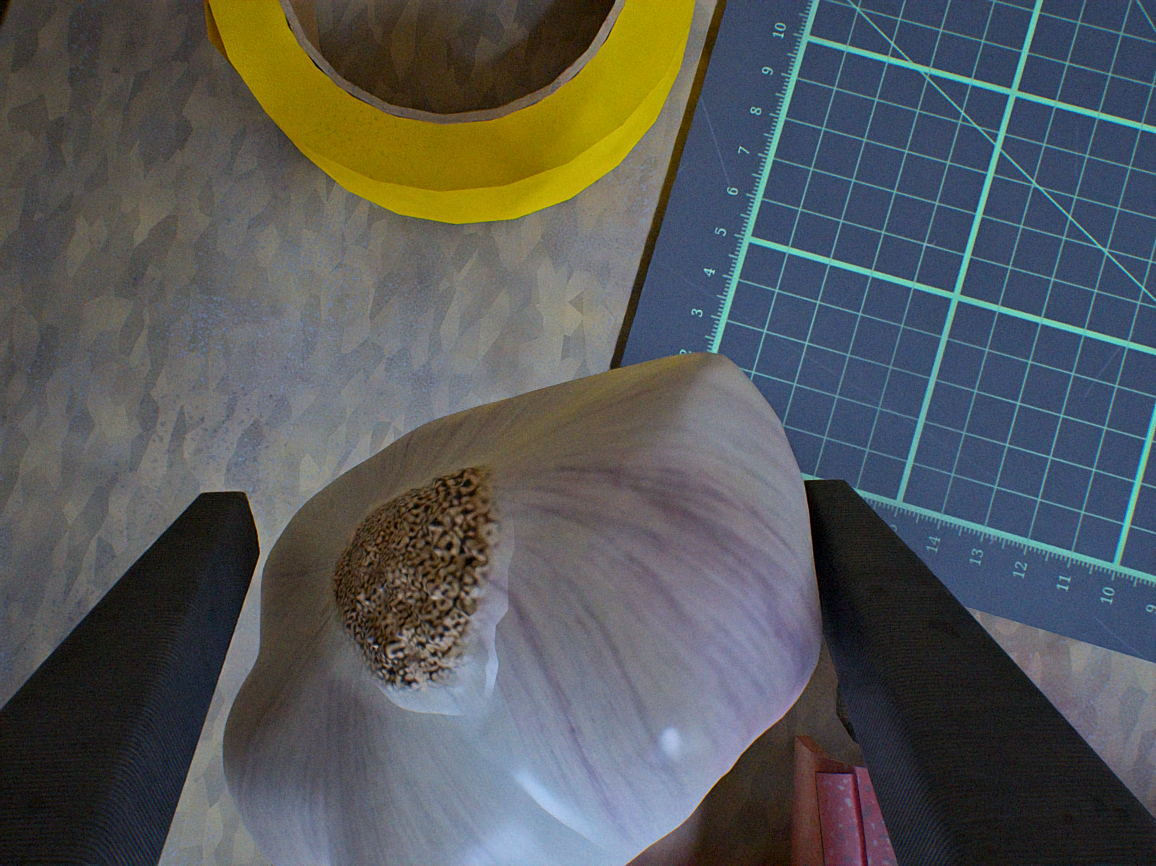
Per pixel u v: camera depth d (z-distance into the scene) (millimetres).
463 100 212
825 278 204
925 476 201
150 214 212
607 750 73
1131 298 202
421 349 209
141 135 213
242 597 91
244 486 208
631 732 71
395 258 210
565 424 84
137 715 69
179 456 209
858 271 204
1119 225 203
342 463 208
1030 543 199
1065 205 204
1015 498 200
